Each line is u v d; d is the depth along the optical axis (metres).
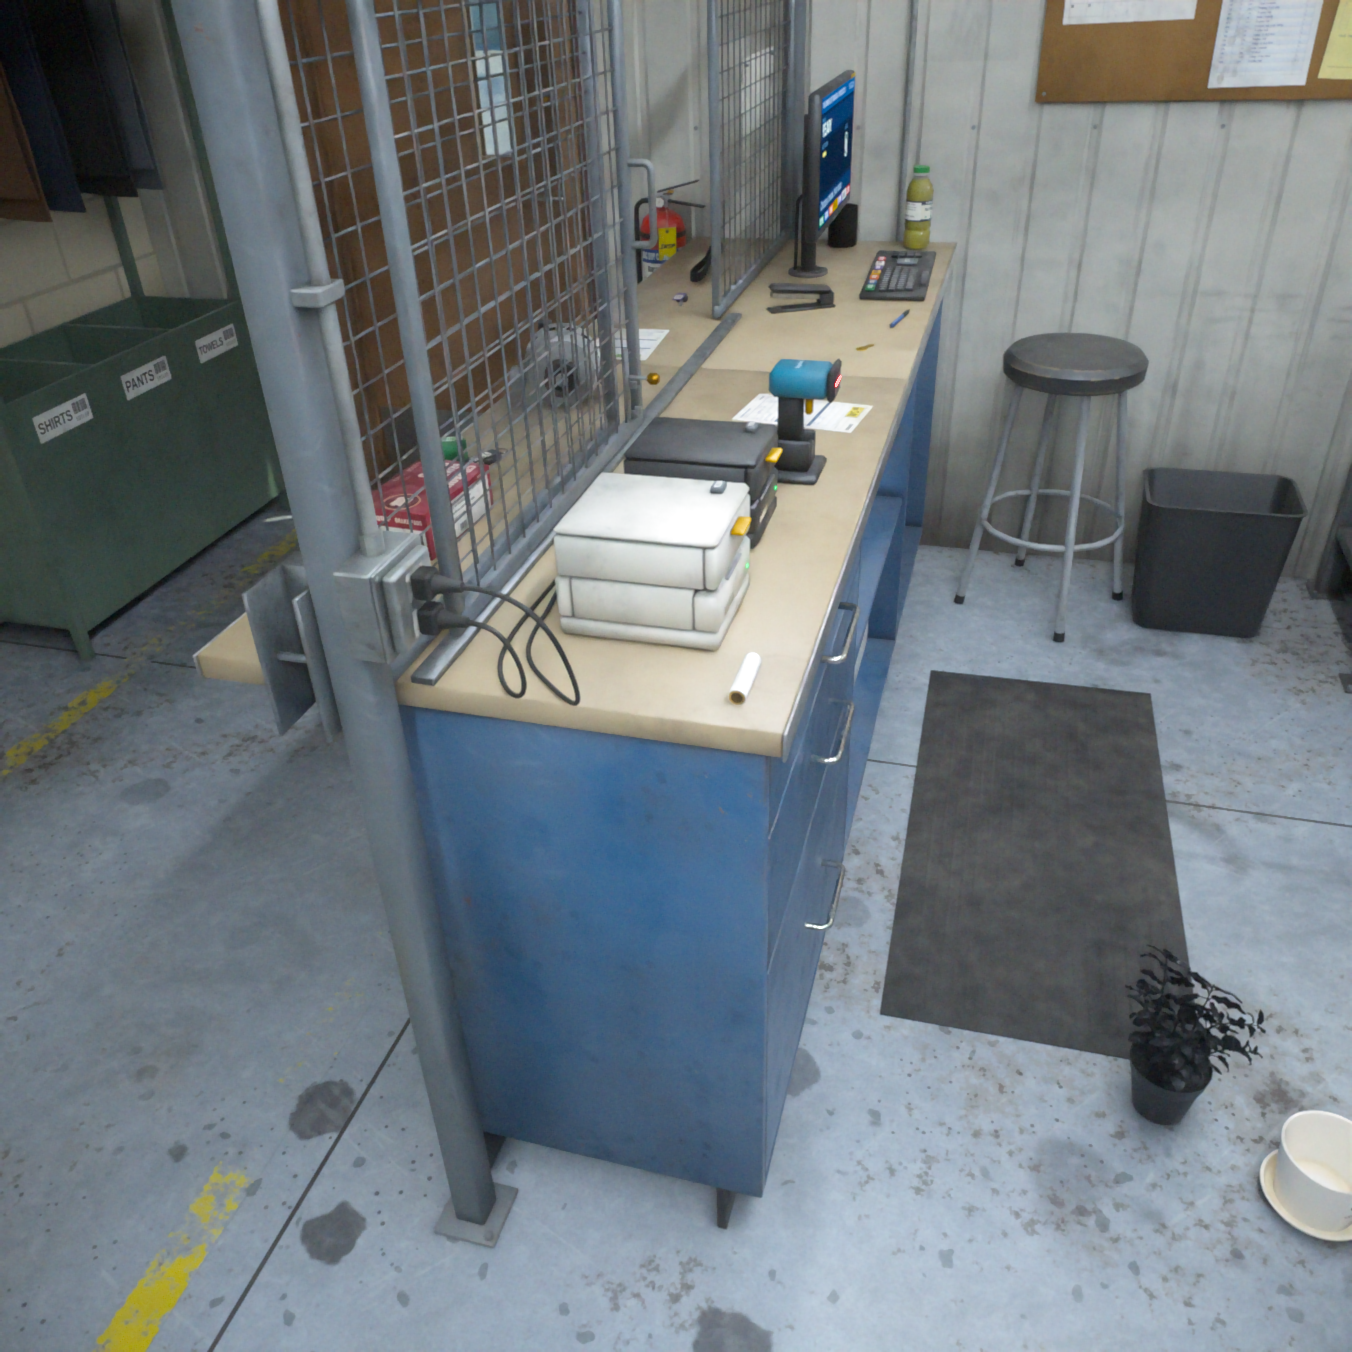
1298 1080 1.943
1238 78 2.804
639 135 3.278
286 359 1.046
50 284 3.507
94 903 2.423
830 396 1.693
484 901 1.511
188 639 3.356
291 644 1.276
